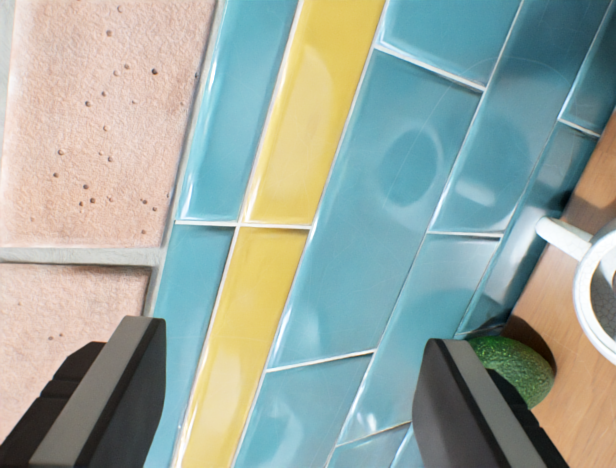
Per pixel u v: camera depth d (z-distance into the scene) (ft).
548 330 1.410
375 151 0.875
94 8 0.531
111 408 0.206
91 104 0.574
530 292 1.458
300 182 0.808
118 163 0.624
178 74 0.618
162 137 0.643
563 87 1.138
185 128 0.662
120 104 0.593
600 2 1.071
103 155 0.609
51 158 0.575
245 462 1.089
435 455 0.273
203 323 0.827
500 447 0.210
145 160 0.643
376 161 0.888
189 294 0.782
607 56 1.188
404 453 1.585
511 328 1.502
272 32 0.661
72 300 0.669
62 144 0.575
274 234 0.828
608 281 1.248
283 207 0.811
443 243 1.141
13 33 0.505
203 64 0.641
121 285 0.703
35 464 0.174
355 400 1.257
